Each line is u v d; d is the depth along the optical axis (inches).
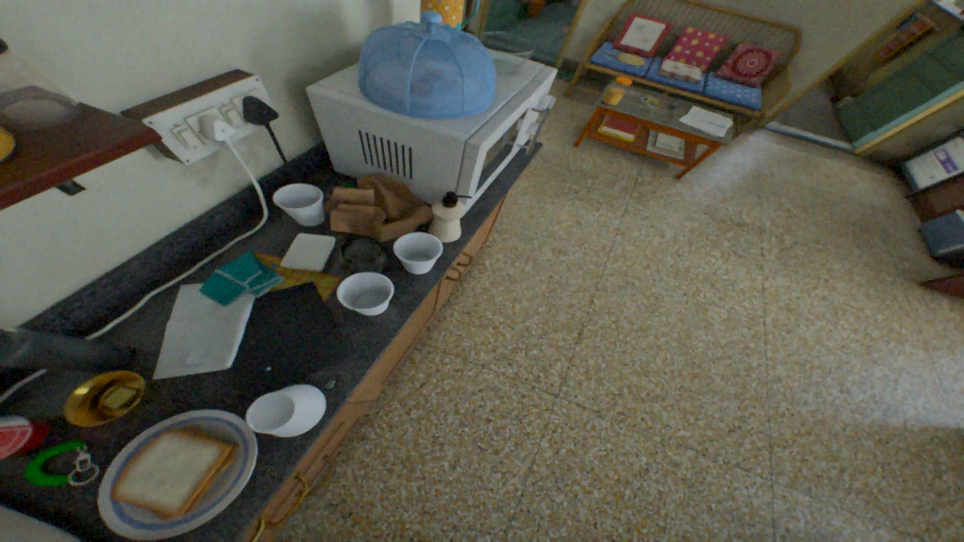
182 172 21.49
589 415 52.32
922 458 55.43
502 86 27.47
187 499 15.52
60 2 13.34
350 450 45.25
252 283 23.89
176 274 24.02
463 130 22.83
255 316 22.78
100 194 18.22
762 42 101.88
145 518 15.86
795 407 57.85
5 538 13.71
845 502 49.75
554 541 42.35
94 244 19.34
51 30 13.54
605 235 77.22
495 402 51.57
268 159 27.07
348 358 22.10
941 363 68.02
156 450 16.45
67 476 16.57
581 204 82.71
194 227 23.86
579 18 113.47
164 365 20.32
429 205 31.68
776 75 106.18
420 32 21.38
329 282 25.27
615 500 45.93
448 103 23.44
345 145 27.67
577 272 69.43
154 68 17.19
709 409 55.53
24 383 18.76
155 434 17.81
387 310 24.56
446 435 47.92
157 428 17.93
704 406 55.73
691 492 47.78
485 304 61.83
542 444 48.91
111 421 18.33
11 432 15.86
